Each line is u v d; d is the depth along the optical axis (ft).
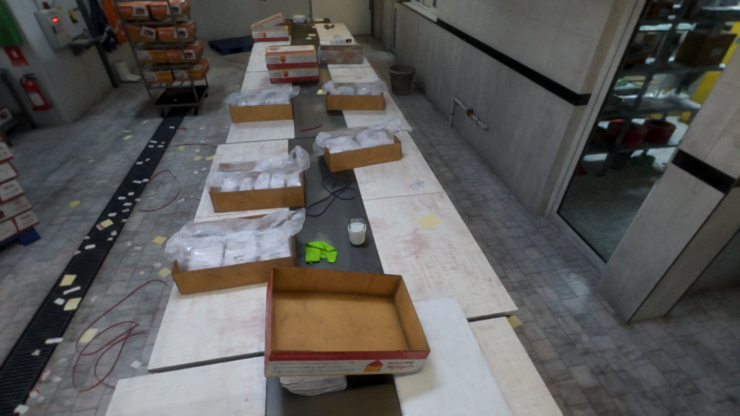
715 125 6.357
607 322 8.750
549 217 11.836
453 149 15.819
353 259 6.551
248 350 5.103
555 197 11.348
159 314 8.857
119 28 22.310
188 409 4.464
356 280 5.301
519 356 5.055
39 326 8.612
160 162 14.764
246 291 5.948
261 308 5.679
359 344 4.760
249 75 15.109
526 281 9.777
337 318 5.004
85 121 17.948
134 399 4.556
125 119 18.171
